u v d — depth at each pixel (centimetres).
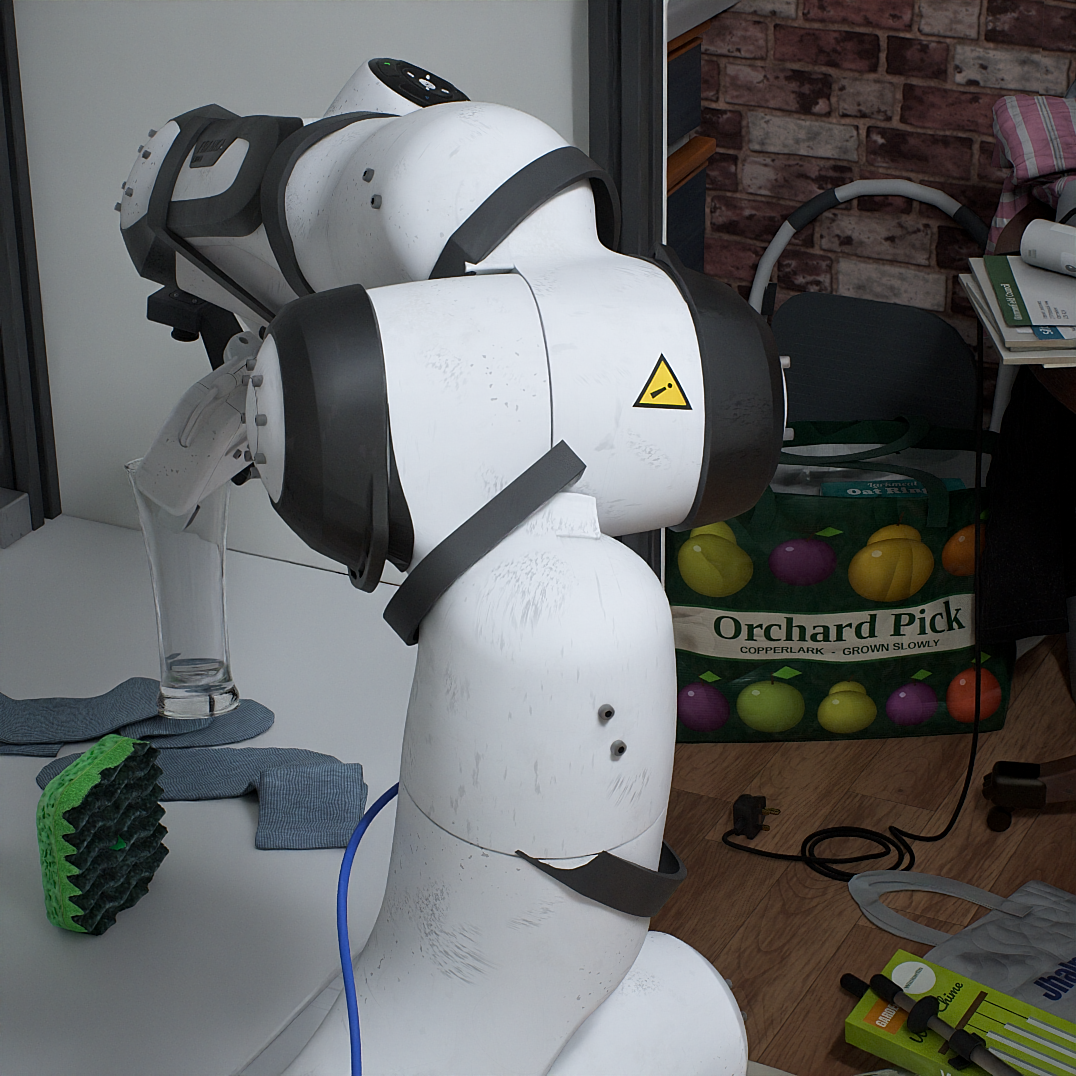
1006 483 335.3
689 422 106.0
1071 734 352.7
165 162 137.6
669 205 368.9
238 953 169.3
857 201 381.0
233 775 188.8
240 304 143.3
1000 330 269.7
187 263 141.1
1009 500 334.9
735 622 344.3
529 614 101.5
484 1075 110.2
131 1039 161.1
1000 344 270.2
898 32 368.3
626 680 102.4
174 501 155.2
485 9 192.6
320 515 104.3
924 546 340.8
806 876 322.5
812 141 380.6
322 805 182.2
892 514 336.3
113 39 208.4
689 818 335.0
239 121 131.6
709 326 106.9
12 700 198.3
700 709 350.5
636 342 105.7
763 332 108.3
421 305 105.3
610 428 104.9
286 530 219.7
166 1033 161.6
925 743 351.1
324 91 201.5
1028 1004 277.7
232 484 220.4
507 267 109.5
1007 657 353.2
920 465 359.1
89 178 214.8
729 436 106.5
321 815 182.2
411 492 103.6
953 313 380.9
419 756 106.0
